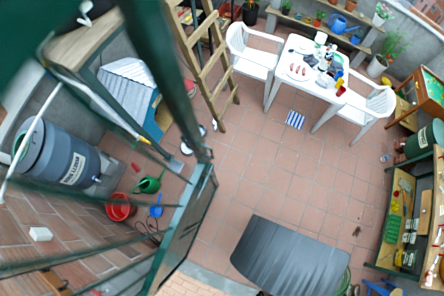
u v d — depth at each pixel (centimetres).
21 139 95.7
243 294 148.6
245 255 103.5
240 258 105.1
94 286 25.7
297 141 212.0
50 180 102.8
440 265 73.8
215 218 180.0
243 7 266.6
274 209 183.2
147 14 18.9
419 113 201.5
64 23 10.1
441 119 142.5
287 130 217.2
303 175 196.6
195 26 139.0
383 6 175.6
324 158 203.8
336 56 170.0
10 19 5.9
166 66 28.0
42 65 10.6
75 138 131.4
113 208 167.0
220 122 196.0
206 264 161.5
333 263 82.5
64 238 78.3
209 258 164.0
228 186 192.8
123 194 164.1
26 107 102.8
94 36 66.0
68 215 107.4
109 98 88.7
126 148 207.7
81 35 67.8
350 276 148.1
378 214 175.0
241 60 205.1
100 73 158.7
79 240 89.0
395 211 153.5
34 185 12.5
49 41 9.6
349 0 189.4
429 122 175.6
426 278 69.8
